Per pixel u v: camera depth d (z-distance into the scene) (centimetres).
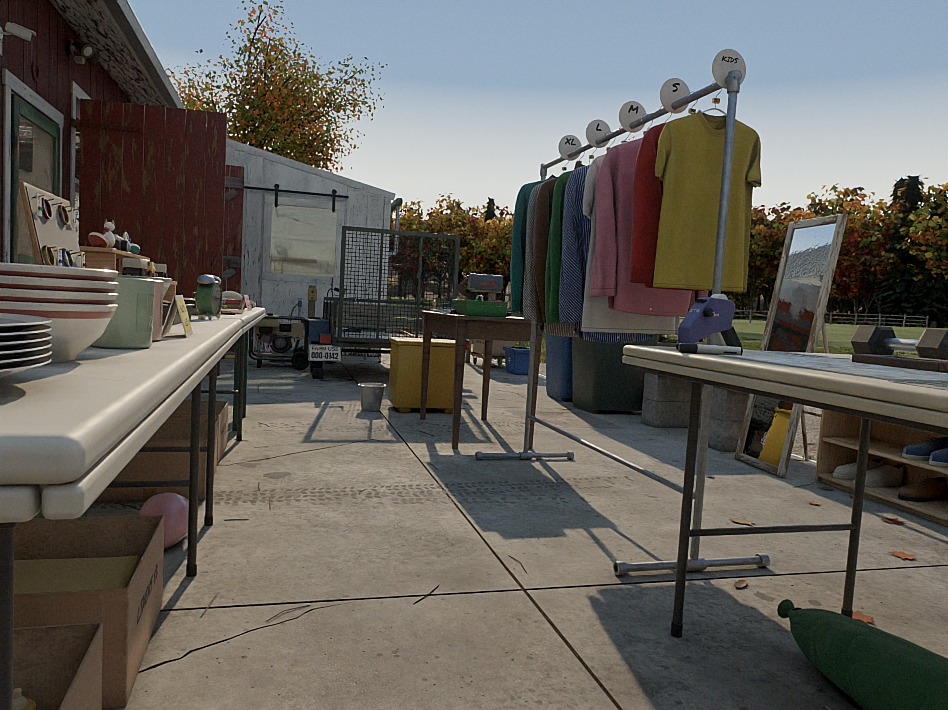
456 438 388.1
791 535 265.2
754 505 305.3
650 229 227.8
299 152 3688.6
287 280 930.1
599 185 243.8
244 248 917.5
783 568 229.1
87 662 107.5
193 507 194.4
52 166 551.1
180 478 264.8
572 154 323.2
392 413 498.0
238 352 400.6
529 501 291.4
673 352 164.3
